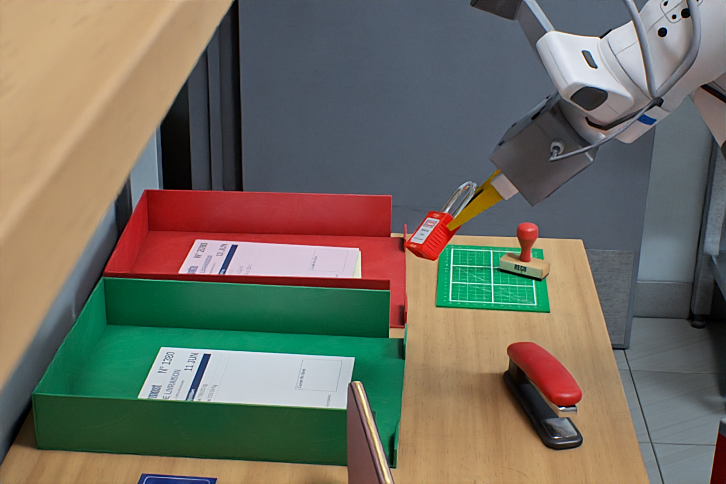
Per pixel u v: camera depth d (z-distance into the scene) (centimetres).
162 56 24.7
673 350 299.4
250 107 279.2
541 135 111.3
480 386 133.6
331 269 157.6
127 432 119.9
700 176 299.2
